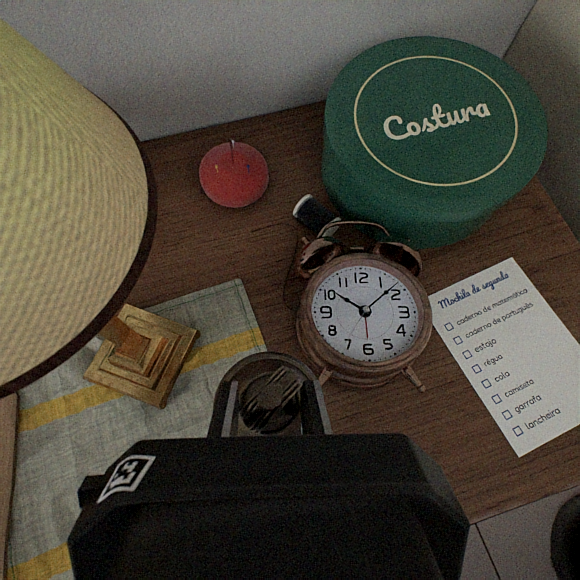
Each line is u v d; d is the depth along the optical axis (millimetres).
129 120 426
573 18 421
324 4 381
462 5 431
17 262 111
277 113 467
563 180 479
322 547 109
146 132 446
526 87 394
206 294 387
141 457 134
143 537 112
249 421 180
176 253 403
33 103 112
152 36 358
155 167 437
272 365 240
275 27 385
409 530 114
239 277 396
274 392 178
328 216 394
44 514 321
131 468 130
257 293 390
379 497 124
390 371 313
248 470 129
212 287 390
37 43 338
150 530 113
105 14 333
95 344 368
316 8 381
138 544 110
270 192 430
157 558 106
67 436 341
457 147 368
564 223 427
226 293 388
